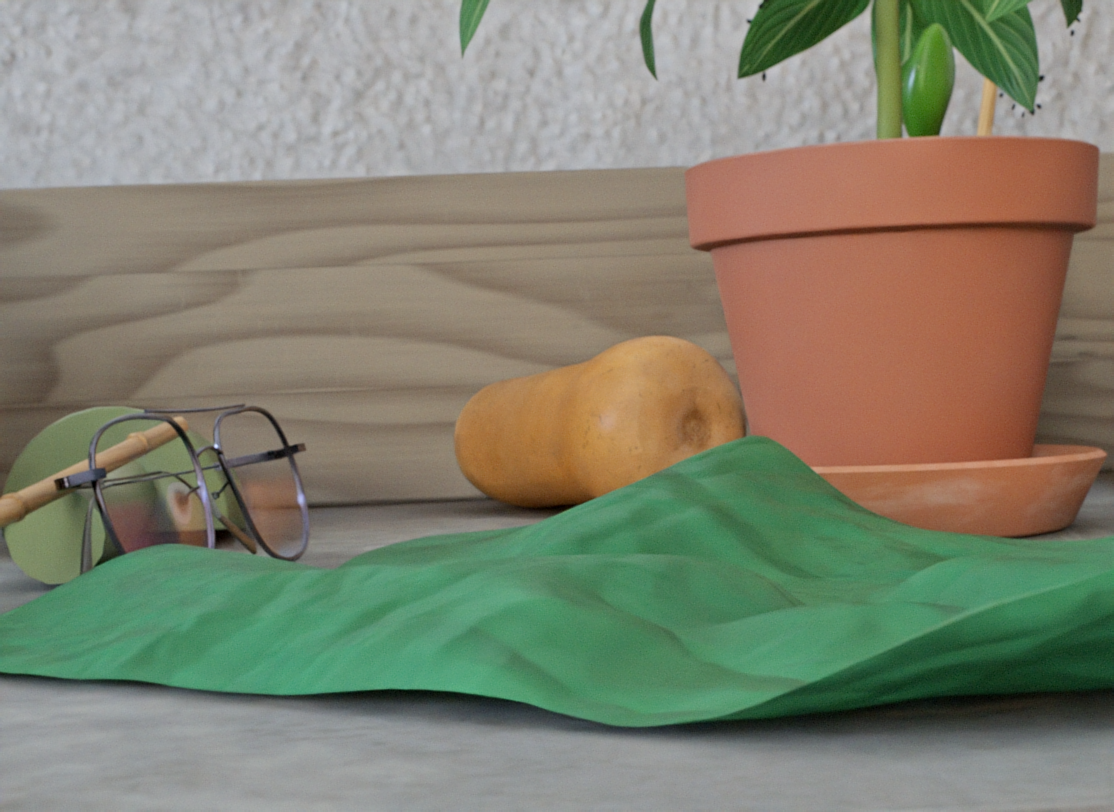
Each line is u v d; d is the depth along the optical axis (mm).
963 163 494
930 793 221
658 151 792
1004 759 238
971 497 508
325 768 249
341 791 235
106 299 748
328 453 762
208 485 599
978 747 246
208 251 748
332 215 750
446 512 712
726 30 787
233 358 754
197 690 317
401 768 247
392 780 240
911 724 263
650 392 611
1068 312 776
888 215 497
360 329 756
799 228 506
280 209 748
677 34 786
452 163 787
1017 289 515
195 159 779
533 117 787
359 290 754
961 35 600
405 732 272
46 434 594
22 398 751
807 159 501
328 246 751
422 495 767
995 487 508
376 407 761
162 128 777
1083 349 778
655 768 241
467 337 760
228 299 751
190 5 771
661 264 762
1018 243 510
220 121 778
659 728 267
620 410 612
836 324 515
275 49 775
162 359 753
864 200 497
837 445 526
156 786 242
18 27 769
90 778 249
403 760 252
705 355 626
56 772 254
